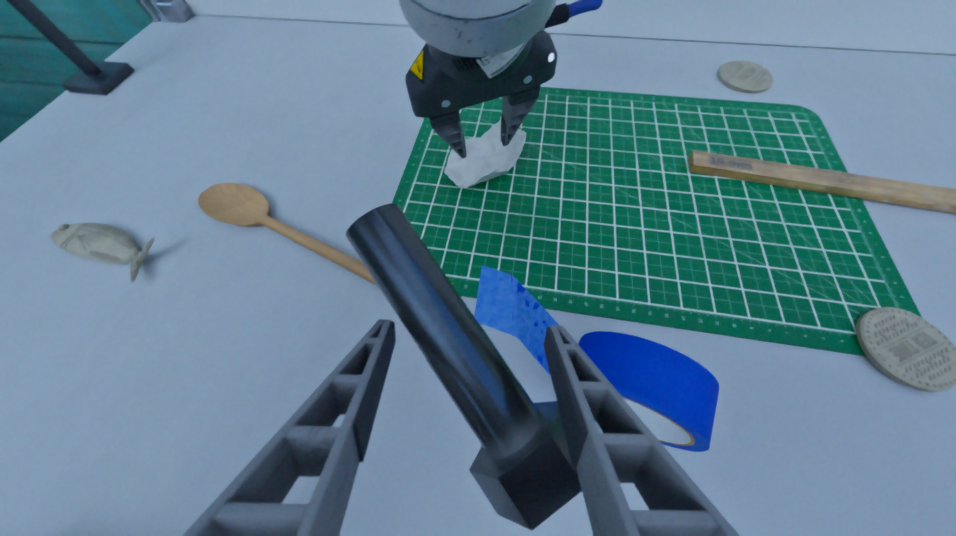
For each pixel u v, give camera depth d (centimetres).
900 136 35.8
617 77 42.8
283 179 35.9
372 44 48.9
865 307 26.3
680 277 28.2
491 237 30.9
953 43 41.7
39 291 30.1
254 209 33.2
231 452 23.1
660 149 35.8
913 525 19.9
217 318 28.1
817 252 28.9
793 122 37.1
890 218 30.7
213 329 27.6
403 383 25.0
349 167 36.5
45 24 39.9
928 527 19.8
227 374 25.8
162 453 23.2
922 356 23.8
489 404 9.2
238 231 32.6
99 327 28.1
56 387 25.7
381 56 47.2
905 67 41.7
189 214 33.9
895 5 39.6
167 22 54.5
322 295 28.8
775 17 42.6
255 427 23.8
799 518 20.2
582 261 29.3
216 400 24.8
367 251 9.8
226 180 36.1
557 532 20.3
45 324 28.4
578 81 42.7
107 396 25.3
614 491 6.0
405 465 22.3
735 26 44.1
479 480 9.5
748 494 20.9
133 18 68.2
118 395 25.3
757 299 27.0
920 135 35.8
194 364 26.2
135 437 23.8
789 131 36.4
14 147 40.2
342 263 28.7
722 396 23.7
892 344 24.2
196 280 30.0
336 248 31.2
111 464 23.0
